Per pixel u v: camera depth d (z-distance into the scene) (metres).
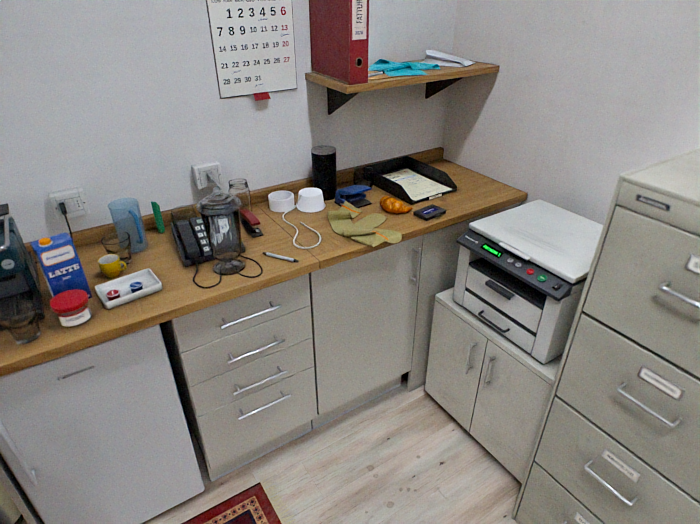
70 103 1.446
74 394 1.308
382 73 1.754
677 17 1.389
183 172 1.729
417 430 2.062
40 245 1.239
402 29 1.958
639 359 1.114
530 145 1.943
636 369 1.128
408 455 1.956
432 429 2.066
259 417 1.748
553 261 1.464
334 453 1.965
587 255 1.494
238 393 1.575
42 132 1.441
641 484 1.211
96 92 1.470
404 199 1.928
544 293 1.428
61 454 1.371
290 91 1.814
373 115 2.071
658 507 1.188
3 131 1.388
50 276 1.271
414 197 1.945
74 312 1.296
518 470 1.772
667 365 1.061
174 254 1.579
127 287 1.408
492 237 1.613
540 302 1.502
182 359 1.444
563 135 1.806
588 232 1.624
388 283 1.806
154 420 1.500
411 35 1.995
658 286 1.026
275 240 1.658
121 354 1.332
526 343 1.582
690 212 0.930
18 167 1.447
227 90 1.678
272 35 1.677
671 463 1.123
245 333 1.533
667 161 1.095
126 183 1.639
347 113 1.995
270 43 1.686
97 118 1.503
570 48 1.685
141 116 1.570
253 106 1.761
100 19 1.394
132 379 1.388
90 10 1.372
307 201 1.834
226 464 1.863
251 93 1.729
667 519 1.176
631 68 1.535
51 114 1.433
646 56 1.488
